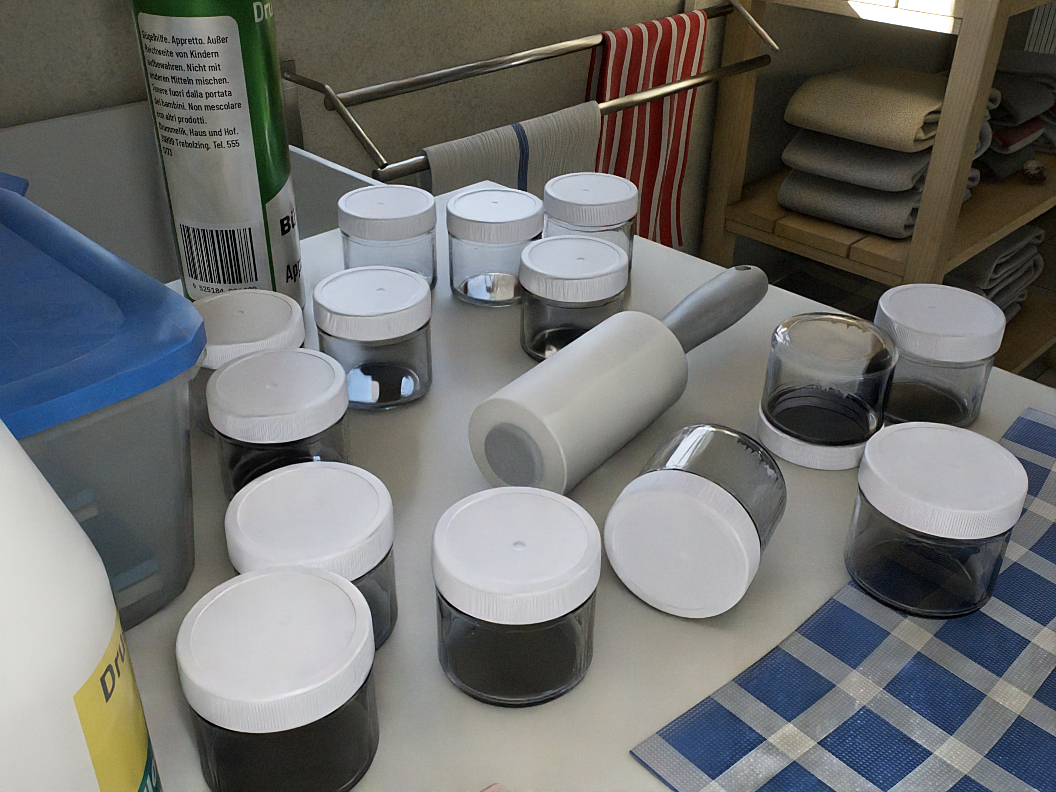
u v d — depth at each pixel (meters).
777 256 2.111
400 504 0.445
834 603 0.395
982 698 0.358
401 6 1.225
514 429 0.424
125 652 0.256
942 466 0.380
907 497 0.365
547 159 1.240
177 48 0.490
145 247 1.076
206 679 0.289
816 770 0.330
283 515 0.353
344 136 1.236
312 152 1.213
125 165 1.033
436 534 0.344
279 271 0.563
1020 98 1.862
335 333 0.485
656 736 0.340
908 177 1.627
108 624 0.243
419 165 1.118
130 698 0.256
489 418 0.434
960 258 1.644
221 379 0.427
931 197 1.534
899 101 1.621
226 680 0.290
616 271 0.522
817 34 1.899
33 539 0.220
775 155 1.956
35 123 0.964
